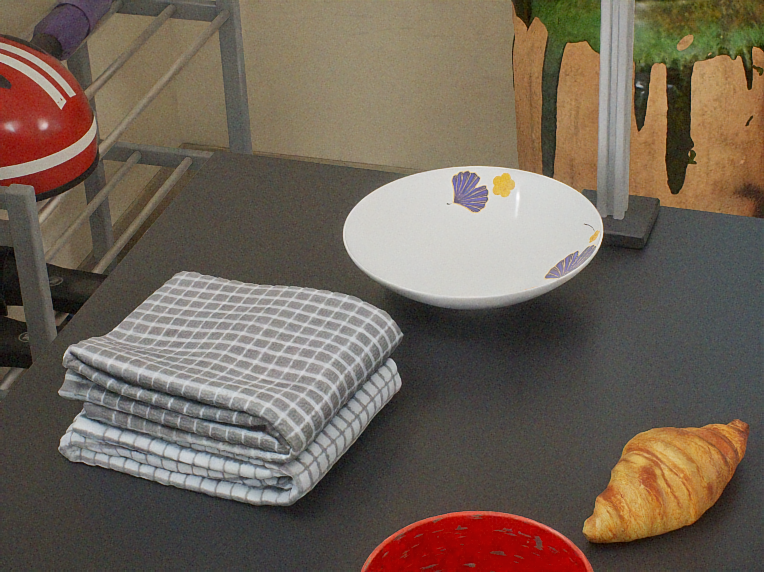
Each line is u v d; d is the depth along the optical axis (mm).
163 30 3049
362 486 1169
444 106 2994
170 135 3130
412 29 2940
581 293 1347
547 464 1180
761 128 2492
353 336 1192
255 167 1527
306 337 1189
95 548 1130
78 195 2824
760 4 2457
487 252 1380
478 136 3004
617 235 1393
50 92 2084
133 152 2688
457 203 1405
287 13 2992
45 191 2094
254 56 3051
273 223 1449
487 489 1162
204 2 2531
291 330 1196
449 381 1261
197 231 1444
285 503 1141
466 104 2980
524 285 1337
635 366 1267
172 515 1153
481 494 1158
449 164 3046
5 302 2284
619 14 1324
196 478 1169
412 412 1233
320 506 1154
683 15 2417
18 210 2021
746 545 1108
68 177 2108
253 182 1506
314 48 3010
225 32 2537
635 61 2421
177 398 1147
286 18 2997
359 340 1191
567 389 1248
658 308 1326
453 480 1171
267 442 1125
